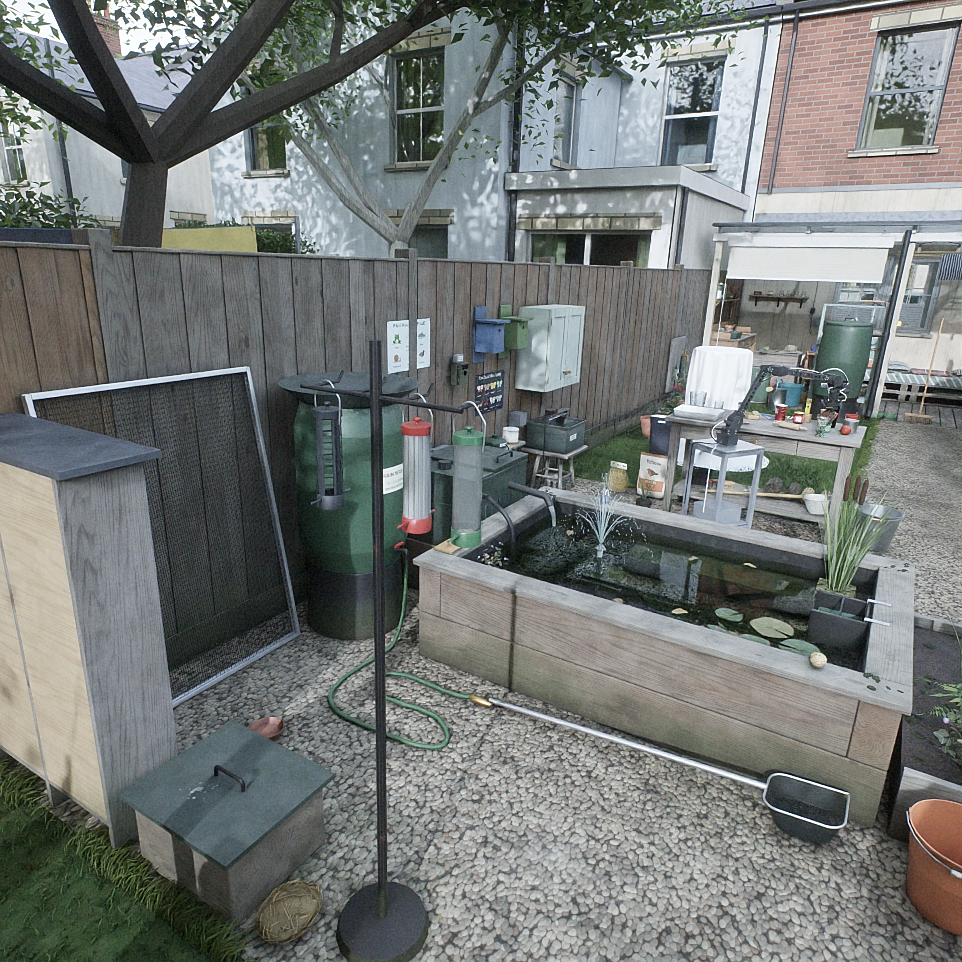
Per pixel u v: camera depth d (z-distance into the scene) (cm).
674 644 254.2
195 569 311.3
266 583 350.5
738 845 224.6
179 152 481.1
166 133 465.9
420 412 436.2
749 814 237.5
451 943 189.2
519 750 264.2
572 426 542.3
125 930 190.7
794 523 514.8
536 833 226.2
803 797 237.4
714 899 205.2
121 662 201.6
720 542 355.5
